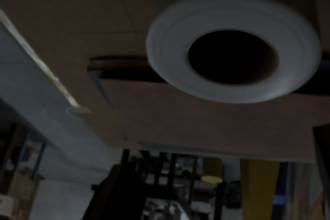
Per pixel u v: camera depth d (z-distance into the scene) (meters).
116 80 0.526
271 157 0.720
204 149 0.744
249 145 0.675
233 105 0.540
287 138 0.615
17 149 3.644
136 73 0.509
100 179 5.017
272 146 0.660
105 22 0.423
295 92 0.450
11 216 5.045
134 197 0.132
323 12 0.341
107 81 0.539
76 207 5.390
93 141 3.492
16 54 2.178
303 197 2.140
